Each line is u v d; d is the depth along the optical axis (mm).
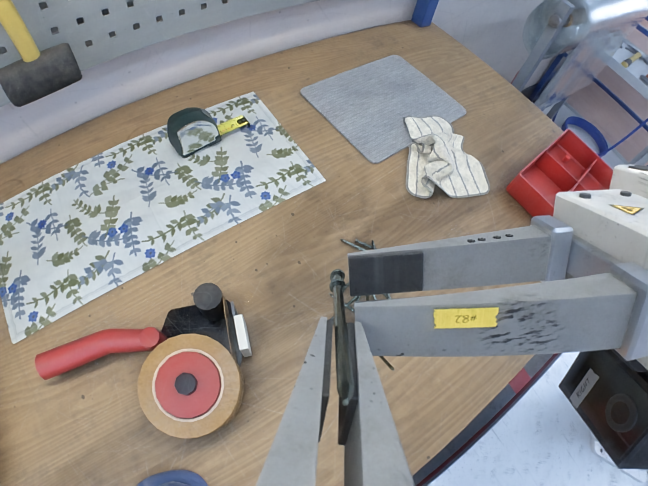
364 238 517
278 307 452
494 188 600
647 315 90
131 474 332
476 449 553
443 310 104
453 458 560
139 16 452
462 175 601
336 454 374
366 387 81
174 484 316
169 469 342
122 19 439
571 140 656
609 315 97
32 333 385
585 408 164
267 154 569
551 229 145
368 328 111
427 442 391
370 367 89
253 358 417
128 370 387
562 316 99
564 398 611
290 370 415
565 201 155
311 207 531
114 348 362
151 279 446
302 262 486
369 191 559
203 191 521
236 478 348
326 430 387
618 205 134
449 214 558
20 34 325
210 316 408
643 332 92
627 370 145
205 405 333
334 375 419
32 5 346
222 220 501
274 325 440
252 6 554
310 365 86
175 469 343
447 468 535
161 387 335
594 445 558
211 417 331
